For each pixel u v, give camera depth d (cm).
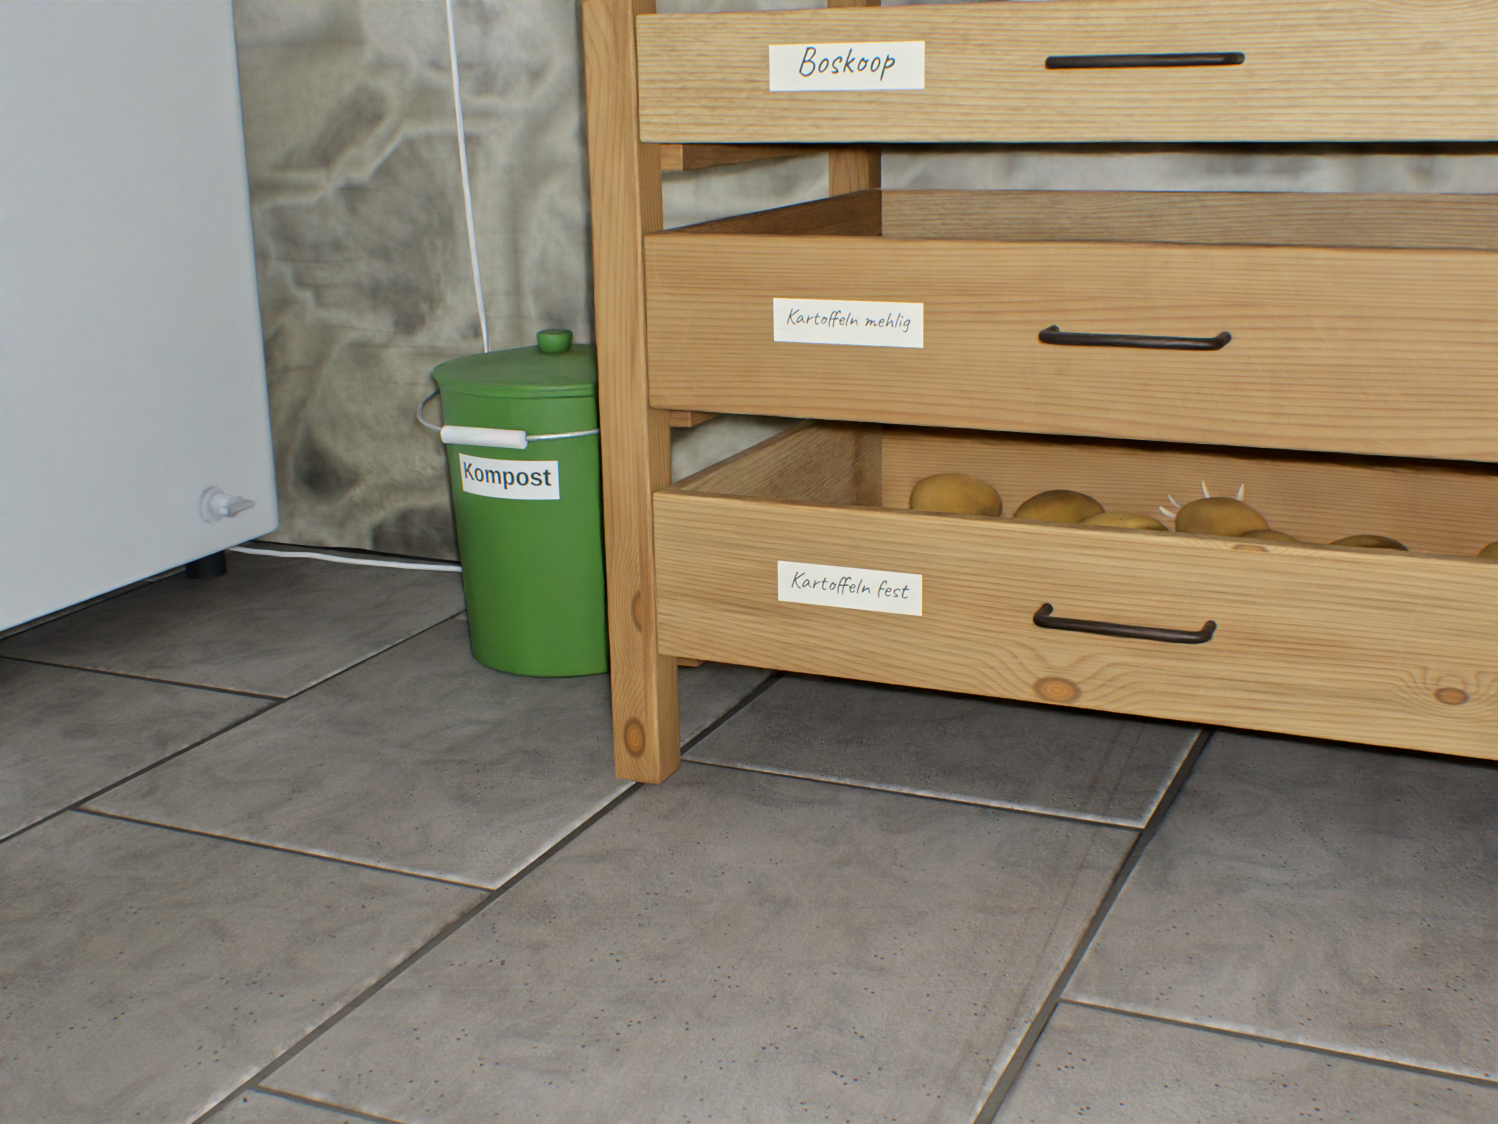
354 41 196.2
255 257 196.2
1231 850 127.5
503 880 125.6
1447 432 110.1
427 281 198.6
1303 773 140.8
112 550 179.9
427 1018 107.3
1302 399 113.1
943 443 172.6
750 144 141.6
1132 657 121.9
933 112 118.4
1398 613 113.9
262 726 155.7
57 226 169.6
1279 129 109.8
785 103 122.5
